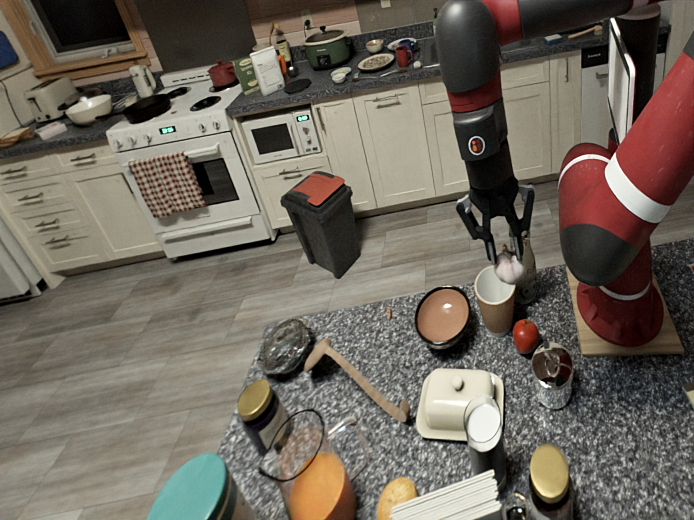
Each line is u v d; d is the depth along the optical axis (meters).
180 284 2.647
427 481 0.740
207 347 2.216
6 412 2.069
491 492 0.572
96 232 2.681
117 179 2.561
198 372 2.098
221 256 2.815
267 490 0.765
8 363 2.323
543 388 0.788
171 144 2.428
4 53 2.621
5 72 2.642
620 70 0.713
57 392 2.122
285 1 2.815
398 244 2.659
